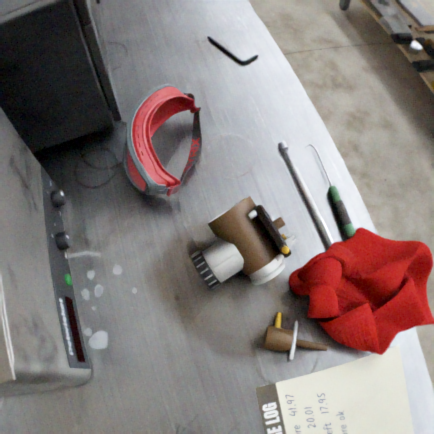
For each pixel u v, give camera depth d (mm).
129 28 639
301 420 381
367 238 469
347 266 423
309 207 490
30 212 351
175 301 441
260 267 407
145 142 449
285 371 407
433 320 440
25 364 241
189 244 470
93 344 418
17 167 340
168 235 474
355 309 397
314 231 477
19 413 376
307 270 414
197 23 641
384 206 1484
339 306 422
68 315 375
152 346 419
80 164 517
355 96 1725
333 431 374
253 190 500
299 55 1834
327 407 387
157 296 443
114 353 415
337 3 2066
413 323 411
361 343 390
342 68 1804
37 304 304
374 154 1587
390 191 1512
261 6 2015
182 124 544
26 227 330
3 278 251
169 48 612
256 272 413
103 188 501
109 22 650
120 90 573
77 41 368
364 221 482
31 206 358
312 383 399
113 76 540
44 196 406
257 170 512
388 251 462
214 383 402
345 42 1896
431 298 1320
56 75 400
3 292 244
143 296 443
